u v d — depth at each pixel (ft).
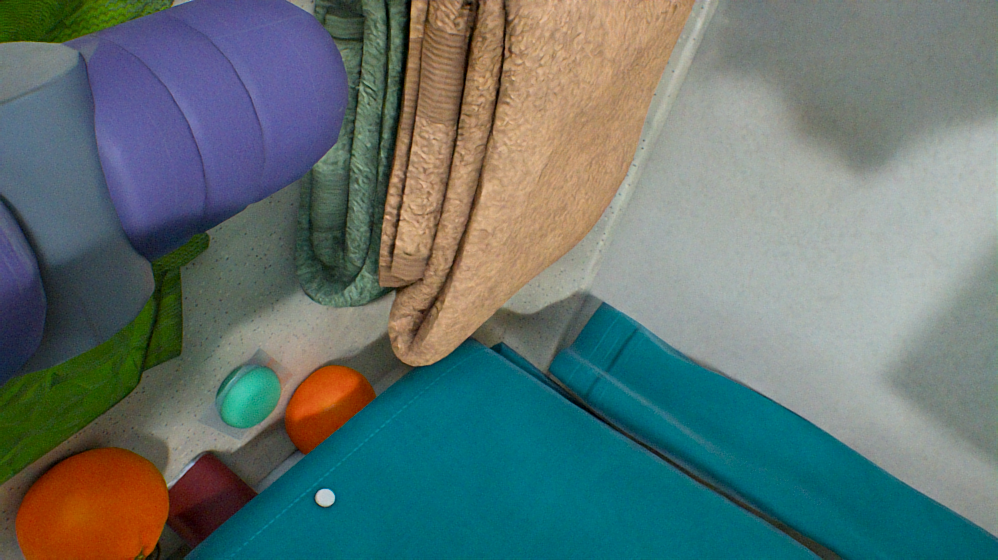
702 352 1.951
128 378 1.151
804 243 1.684
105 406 1.138
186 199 0.227
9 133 0.183
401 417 1.563
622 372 1.778
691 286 1.886
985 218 1.470
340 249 1.367
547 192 1.207
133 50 0.225
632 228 1.906
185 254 1.116
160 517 1.204
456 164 1.088
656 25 1.211
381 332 1.929
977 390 1.618
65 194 0.197
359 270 1.375
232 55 0.238
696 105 1.682
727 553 1.481
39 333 0.196
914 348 1.652
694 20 1.537
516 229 1.165
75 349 0.209
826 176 1.597
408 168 1.101
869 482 1.657
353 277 1.397
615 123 1.353
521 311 2.135
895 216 1.557
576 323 2.137
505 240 1.157
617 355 1.790
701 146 1.717
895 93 1.461
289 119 0.249
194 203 0.230
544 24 0.954
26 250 0.184
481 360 1.674
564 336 2.111
